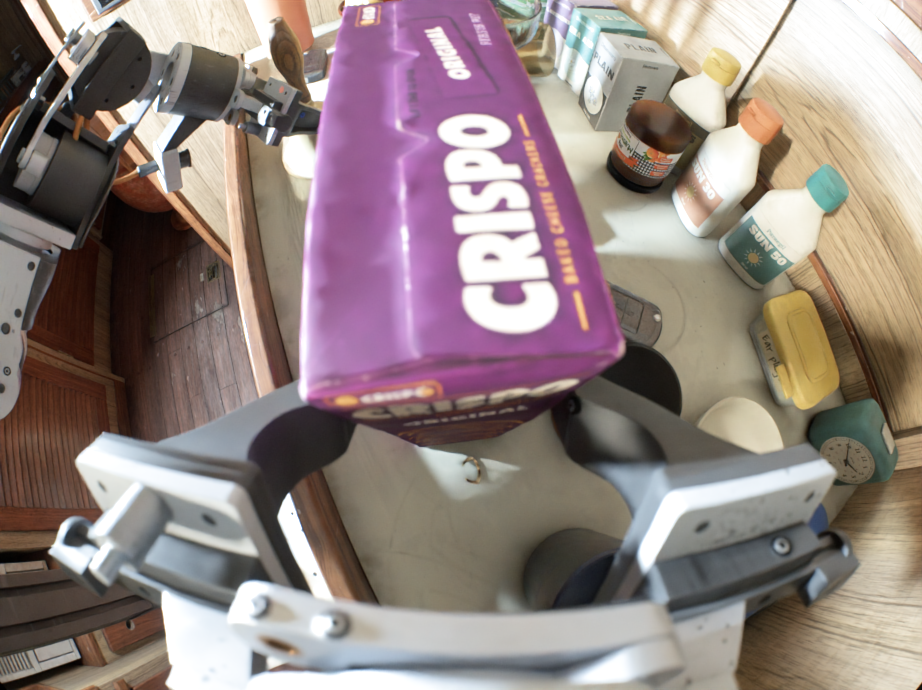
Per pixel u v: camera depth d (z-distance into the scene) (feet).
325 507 0.750
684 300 1.012
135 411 3.509
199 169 1.980
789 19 0.582
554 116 1.243
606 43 0.950
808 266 0.956
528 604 0.749
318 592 1.781
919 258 0.526
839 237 0.818
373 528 0.800
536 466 0.858
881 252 0.667
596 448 0.324
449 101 0.283
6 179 0.345
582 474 0.853
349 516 0.807
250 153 1.160
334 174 0.254
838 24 0.434
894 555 0.421
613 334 0.221
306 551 1.831
